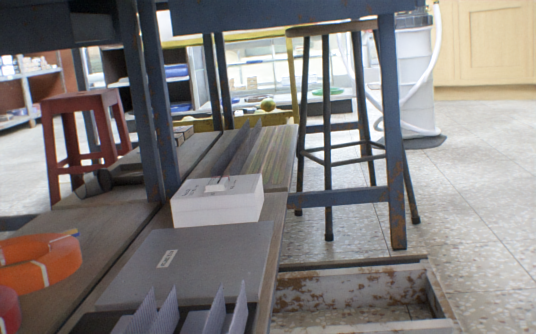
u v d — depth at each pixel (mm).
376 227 1850
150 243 1283
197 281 1057
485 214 1860
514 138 2858
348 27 1649
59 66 5989
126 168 2090
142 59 1599
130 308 1005
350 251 1680
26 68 5312
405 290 1304
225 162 1976
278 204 1516
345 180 2434
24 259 1299
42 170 3328
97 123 2349
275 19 1096
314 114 4223
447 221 1835
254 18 1098
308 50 1873
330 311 1344
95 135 2844
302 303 1338
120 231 1436
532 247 1573
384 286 1299
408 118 2873
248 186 1438
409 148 2857
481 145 2788
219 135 2706
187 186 1502
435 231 1762
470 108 3841
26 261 1297
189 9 1104
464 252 1588
